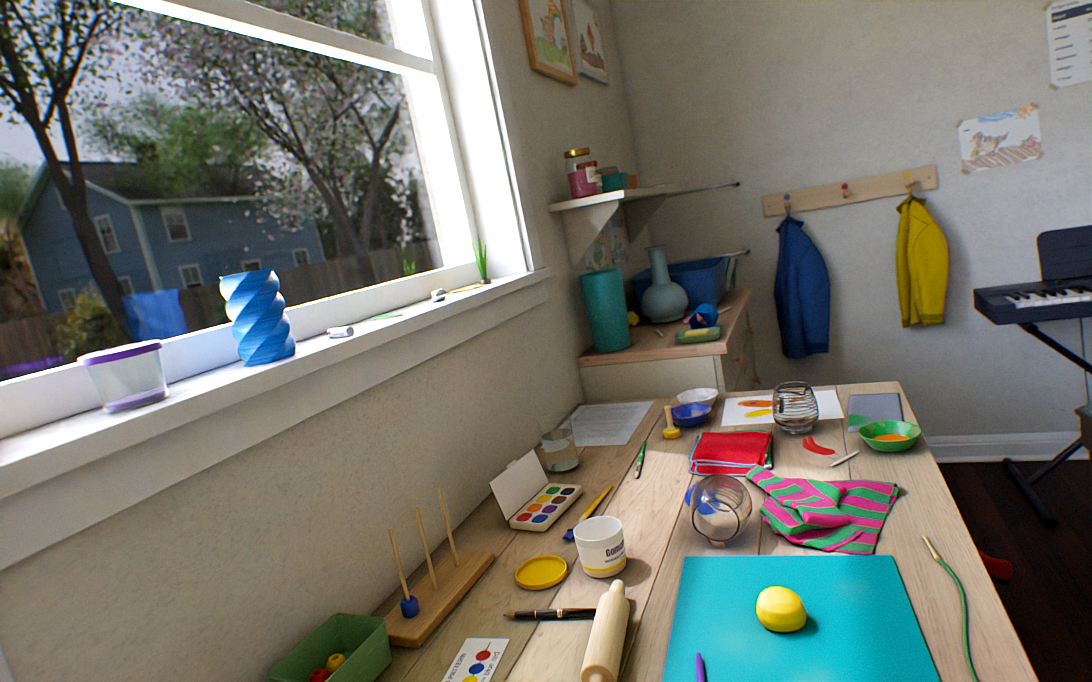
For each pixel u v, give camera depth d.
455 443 1.181
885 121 2.372
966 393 2.482
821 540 0.875
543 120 1.779
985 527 2.067
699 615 0.774
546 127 1.794
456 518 1.156
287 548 0.800
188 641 0.668
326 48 1.156
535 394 1.527
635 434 1.441
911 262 2.340
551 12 1.892
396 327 1.007
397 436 1.026
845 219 2.497
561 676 0.720
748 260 2.668
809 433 1.260
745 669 0.673
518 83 1.645
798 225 2.497
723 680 0.664
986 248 2.347
